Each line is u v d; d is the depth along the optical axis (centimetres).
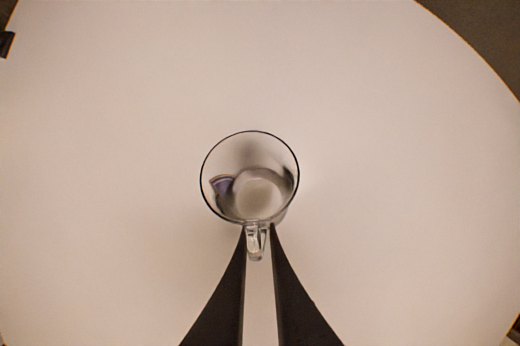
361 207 26.1
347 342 29.1
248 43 23.0
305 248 26.3
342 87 24.2
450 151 26.1
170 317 26.7
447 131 25.7
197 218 25.2
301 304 8.2
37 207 23.7
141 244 25.2
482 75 24.9
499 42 19.0
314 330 6.9
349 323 28.5
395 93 24.6
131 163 23.9
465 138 26.0
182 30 22.3
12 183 22.9
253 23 22.7
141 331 26.9
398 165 25.8
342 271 27.1
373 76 24.2
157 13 21.8
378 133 25.1
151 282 25.9
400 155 25.6
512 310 34.6
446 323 30.9
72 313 26.1
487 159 26.8
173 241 25.3
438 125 25.5
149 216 24.8
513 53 18.5
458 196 27.1
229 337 6.6
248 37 22.9
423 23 23.5
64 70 21.7
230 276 10.0
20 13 19.0
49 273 25.0
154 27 22.0
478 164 26.7
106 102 22.8
